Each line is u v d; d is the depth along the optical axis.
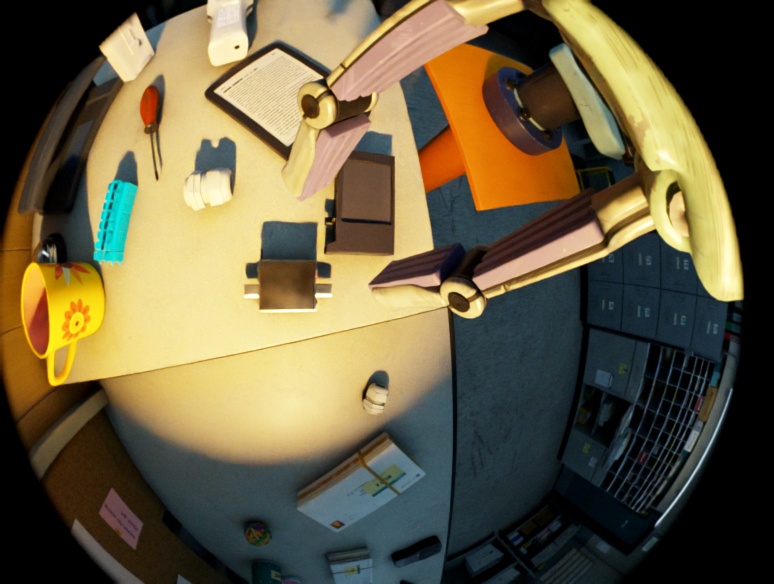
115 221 0.152
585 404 1.983
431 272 0.061
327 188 0.231
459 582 1.814
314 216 0.232
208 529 0.344
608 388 1.583
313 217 0.232
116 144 0.145
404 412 0.422
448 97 0.277
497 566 1.875
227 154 0.197
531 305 1.613
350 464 0.387
